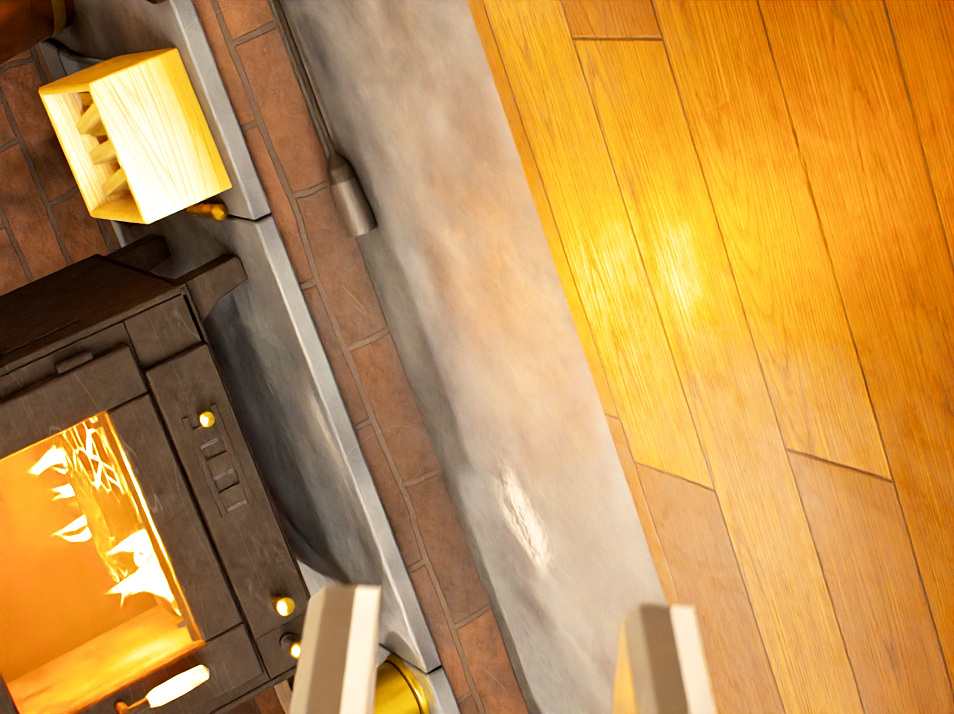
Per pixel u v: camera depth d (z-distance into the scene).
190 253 2.946
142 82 2.561
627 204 2.010
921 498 1.776
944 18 1.463
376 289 2.729
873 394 1.769
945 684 1.882
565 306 2.239
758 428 1.979
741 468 2.047
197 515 2.709
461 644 2.882
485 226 2.322
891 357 1.719
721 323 1.950
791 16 1.626
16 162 3.193
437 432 2.768
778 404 1.923
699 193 1.878
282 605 2.752
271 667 2.829
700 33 1.755
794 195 1.739
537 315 2.306
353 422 2.748
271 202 2.643
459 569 2.862
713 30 1.735
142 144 2.569
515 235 2.262
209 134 2.608
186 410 2.692
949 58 1.478
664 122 1.876
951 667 1.859
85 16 2.878
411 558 2.822
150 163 2.577
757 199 1.794
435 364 2.659
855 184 1.652
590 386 2.274
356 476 2.746
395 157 2.466
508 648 2.910
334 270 2.700
